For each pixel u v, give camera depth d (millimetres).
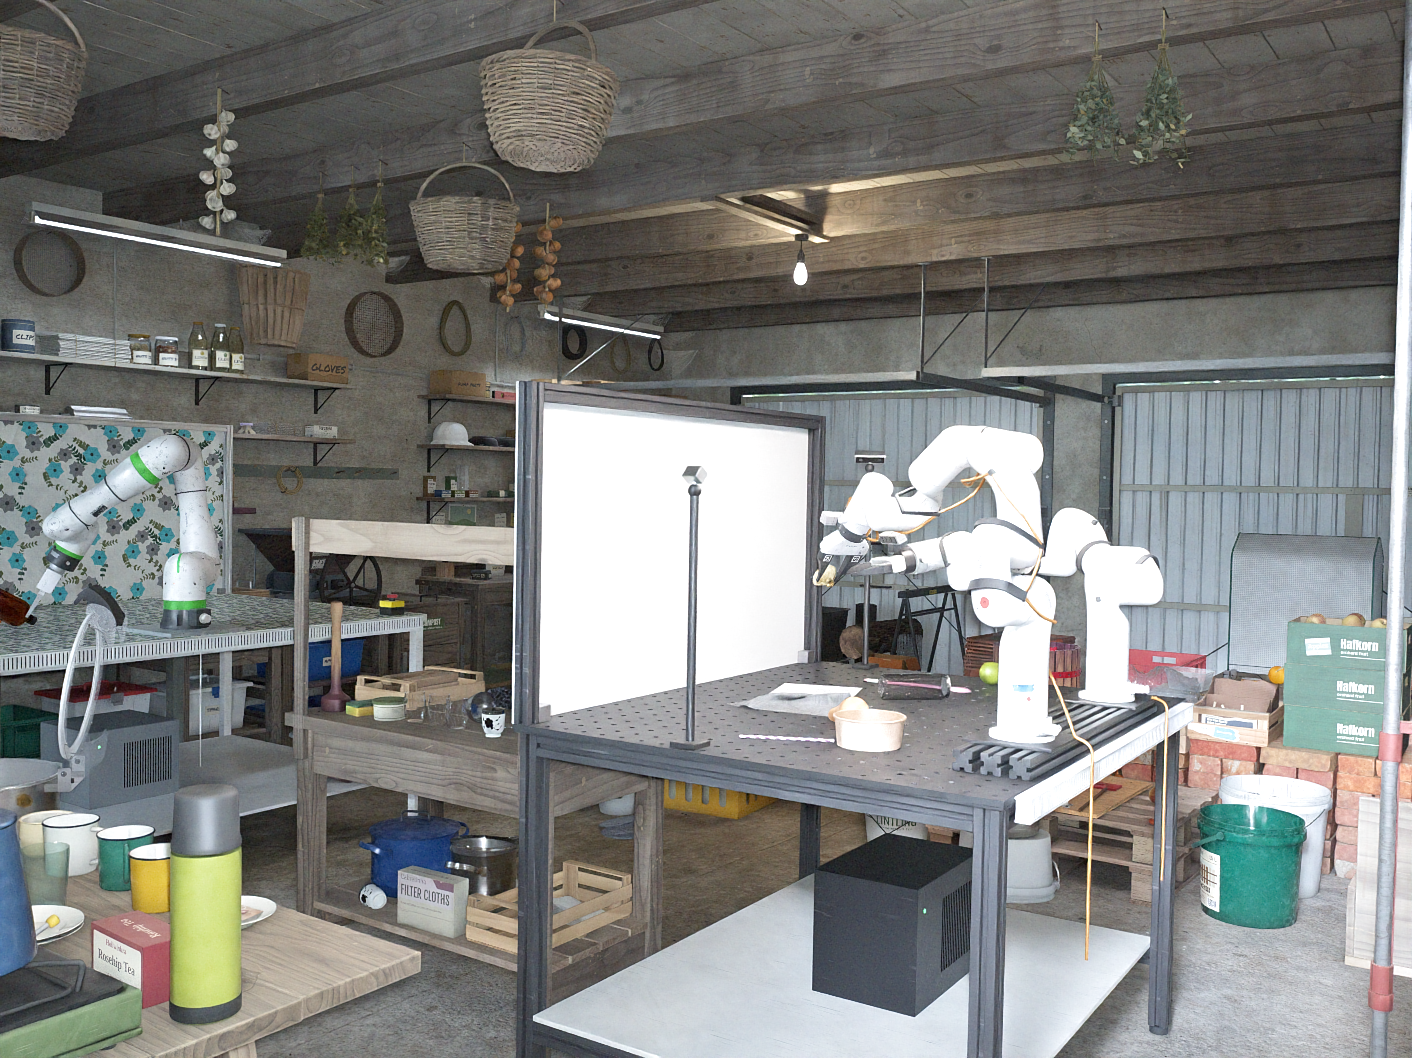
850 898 2838
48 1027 1299
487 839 3491
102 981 1394
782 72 3843
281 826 5036
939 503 2731
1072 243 5978
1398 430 2244
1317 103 3795
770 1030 2678
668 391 9766
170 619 4203
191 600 4218
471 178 5582
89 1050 1337
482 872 3309
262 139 4994
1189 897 4353
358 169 4927
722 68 3966
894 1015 2766
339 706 3475
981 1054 2177
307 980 1580
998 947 2160
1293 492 7307
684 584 3269
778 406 9307
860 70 3693
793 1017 2746
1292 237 6231
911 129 4552
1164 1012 3223
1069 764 2426
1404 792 4486
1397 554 2247
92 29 3790
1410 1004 3451
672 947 3152
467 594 7478
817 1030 2682
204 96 4058
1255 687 5073
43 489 5003
